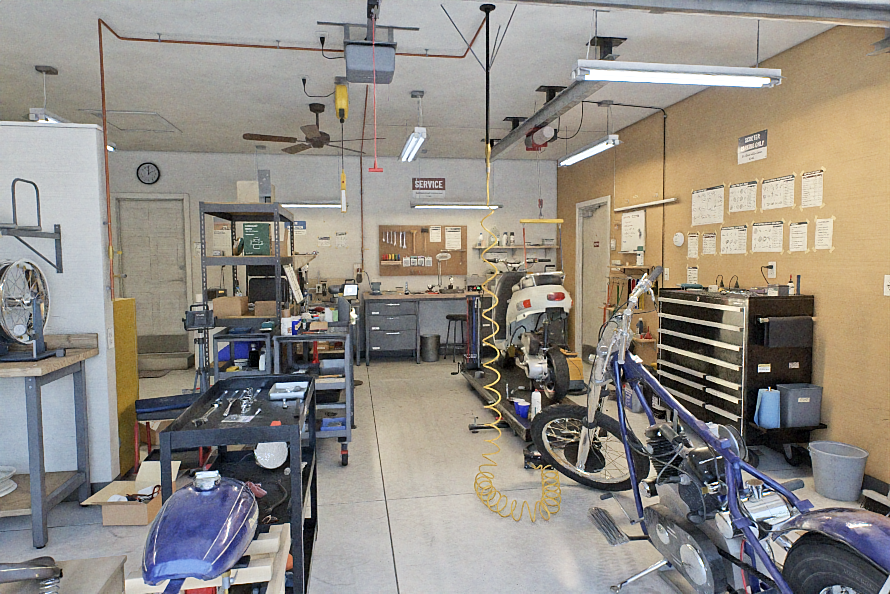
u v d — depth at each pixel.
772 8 2.392
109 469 3.258
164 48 3.709
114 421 3.315
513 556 2.595
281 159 7.437
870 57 3.216
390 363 7.352
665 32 3.503
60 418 3.199
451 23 3.337
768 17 2.429
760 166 4.077
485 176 7.901
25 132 3.084
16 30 3.418
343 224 7.619
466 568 2.498
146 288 7.308
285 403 2.236
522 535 2.789
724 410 3.778
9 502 2.762
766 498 1.807
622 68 3.074
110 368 3.272
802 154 3.701
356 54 3.162
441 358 7.687
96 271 3.183
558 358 4.515
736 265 4.346
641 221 5.727
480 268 7.969
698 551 1.941
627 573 2.452
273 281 5.865
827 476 3.190
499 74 4.271
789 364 3.600
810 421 3.498
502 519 2.960
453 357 7.395
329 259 7.616
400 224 7.746
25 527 2.929
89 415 3.223
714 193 4.591
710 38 3.608
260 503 2.089
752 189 4.159
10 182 3.087
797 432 3.640
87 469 3.158
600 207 6.804
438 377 6.470
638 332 5.691
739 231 4.305
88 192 3.152
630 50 3.801
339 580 2.414
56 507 3.159
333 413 4.257
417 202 7.242
